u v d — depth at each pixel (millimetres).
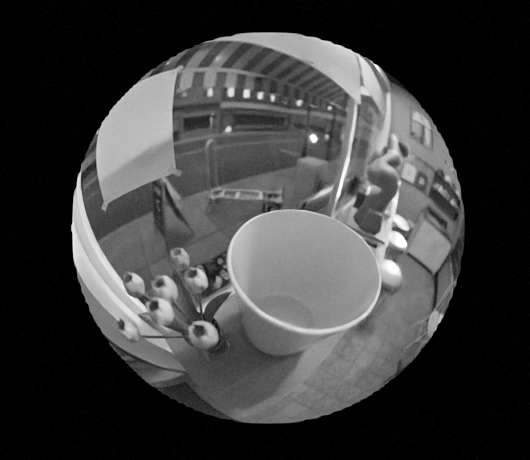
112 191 255
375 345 1019
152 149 298
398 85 874
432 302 1196
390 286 906
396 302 1407
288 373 343
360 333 1176
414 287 1536
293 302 563
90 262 218
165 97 231
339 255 390
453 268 891
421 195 1832
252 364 367
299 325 487
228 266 237
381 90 1056
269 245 428
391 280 945
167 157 343
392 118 1631
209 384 278
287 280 542
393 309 1333
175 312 263
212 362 352
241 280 385
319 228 403
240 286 384
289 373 343
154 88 184
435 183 1471
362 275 306
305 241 437
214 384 283
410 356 628
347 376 804
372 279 260
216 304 266
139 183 315
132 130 221
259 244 401
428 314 1058
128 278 171
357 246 335
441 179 1301
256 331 258
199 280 207
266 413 520
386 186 755
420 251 1816
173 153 350
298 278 524
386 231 987
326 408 487
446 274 1134
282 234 422
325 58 360
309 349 414
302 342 212
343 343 1117
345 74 507
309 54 313
